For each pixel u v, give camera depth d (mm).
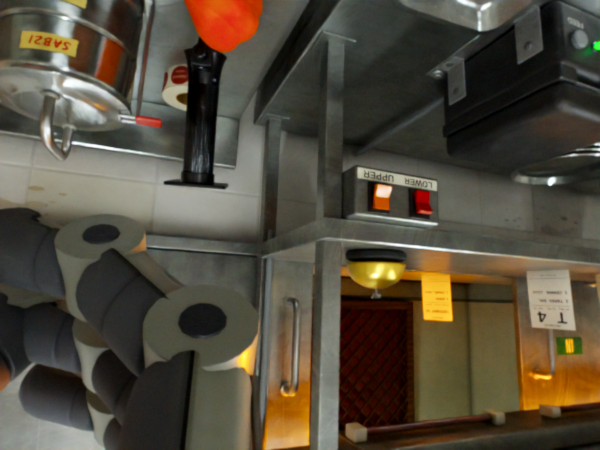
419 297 2668
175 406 63
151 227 718
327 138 496
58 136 648
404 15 477
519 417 728
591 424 711
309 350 758
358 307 2400
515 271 822
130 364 83
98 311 87
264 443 646
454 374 2677
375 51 549
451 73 572
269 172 738
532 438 652
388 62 574
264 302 686
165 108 724
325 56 524
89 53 352
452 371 2675
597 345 1076
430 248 522
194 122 517
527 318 991
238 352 75
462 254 566
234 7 387
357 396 2319
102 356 108
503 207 1072
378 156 938
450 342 2707
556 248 617
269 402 713
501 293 2563
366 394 2398
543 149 527
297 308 713
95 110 381
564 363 1016
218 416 66
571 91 420
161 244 682
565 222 1162
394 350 2457
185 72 591
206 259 711
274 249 637
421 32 506
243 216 788
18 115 631
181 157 721
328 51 519
